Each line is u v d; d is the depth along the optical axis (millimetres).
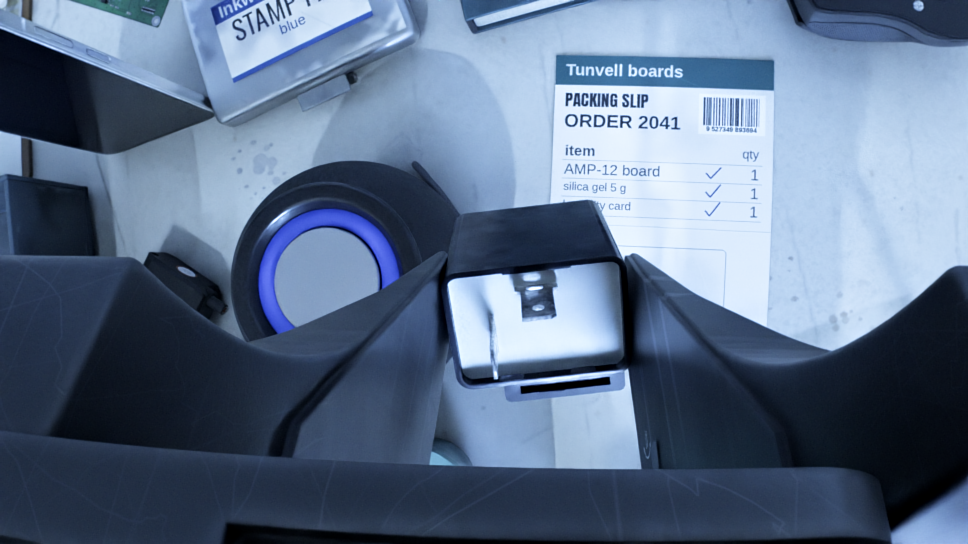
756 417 65
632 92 321
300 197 249
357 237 251
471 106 333
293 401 63
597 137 323
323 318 95
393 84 338
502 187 330
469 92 333
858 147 306
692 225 316
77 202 349
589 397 323
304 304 251
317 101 335
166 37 358
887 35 286
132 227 359
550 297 128
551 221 151
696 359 87
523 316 122
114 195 361
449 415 332
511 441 328
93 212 363
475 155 332
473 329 137
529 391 147
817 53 309
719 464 77
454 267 133
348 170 262
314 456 66
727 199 314
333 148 342
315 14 325
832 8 274
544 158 327
